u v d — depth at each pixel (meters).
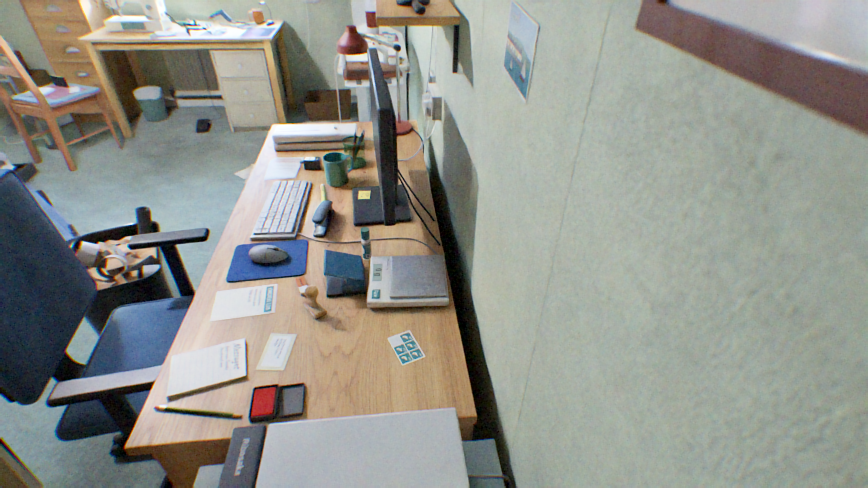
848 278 0.207
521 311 0.727
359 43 1.653
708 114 0.288
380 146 1.071
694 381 0.315
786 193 0.235
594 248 0.456
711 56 0.260
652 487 0.375
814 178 0.220
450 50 1.321
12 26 3.714
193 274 2.305
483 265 1.008
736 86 0.264
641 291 0.374
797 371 0.235
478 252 1.057
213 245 2.501
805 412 0.232
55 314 1.200
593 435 0.483
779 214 0.240
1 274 1.063
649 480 0.379
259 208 1.462
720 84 0.277
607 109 0.415
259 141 3.599
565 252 0.531
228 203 2.852
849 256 0.206
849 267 0.206
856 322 0.204
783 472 0.247
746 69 0.236
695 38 0.272
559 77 0.523
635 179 0.375
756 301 0.258
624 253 0.398
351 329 1.048
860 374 0.204
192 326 1.053
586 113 0.459
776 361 0.247
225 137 3.654
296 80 4.161
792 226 0.233
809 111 0.221
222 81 3.478
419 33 2.309
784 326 0.241
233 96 3.551
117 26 3.321
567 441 0.559
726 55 0.249
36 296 1.146
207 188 3.000
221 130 3.766
